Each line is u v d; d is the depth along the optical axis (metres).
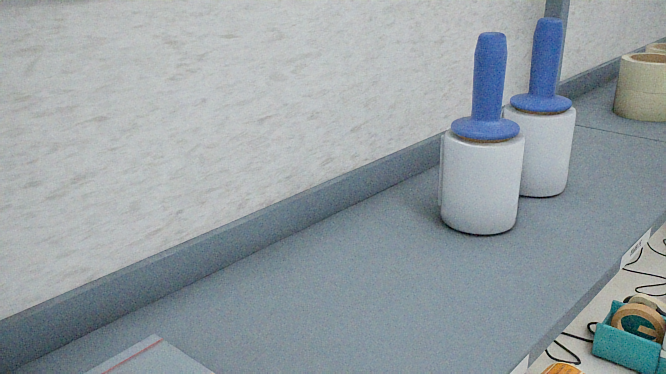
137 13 0.494
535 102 0.703
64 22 0.453
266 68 0.609
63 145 0.477
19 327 0.459
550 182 0.722
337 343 0.486
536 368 1.262
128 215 0.536
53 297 0.504
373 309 0.528
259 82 0.607
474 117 0.627
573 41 1.154
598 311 1.443
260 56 0.600
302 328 0.505
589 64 1.243
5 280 0.470
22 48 0.436
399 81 0.780
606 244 0.626
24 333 0.464
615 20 1.287
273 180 0.658
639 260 1.656
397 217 0.695
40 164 0.467
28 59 0.441
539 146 0.703
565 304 0.529
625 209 0.701
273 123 0.636
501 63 0.597
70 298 0.485
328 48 0.668
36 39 0.442
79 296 0.490
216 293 0.557
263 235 0.628
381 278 0.575
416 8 0.766
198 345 0.488
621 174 0.799
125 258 0.545
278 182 0.664
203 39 0.546
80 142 0.486
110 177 0.514
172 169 0.558
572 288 0.551
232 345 0.487
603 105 1.104
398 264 0.598
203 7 0.538
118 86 0.498
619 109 1.040
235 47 0.574
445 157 0.645
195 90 0.554
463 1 0.841
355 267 0.595
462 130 0.620
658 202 0.717
